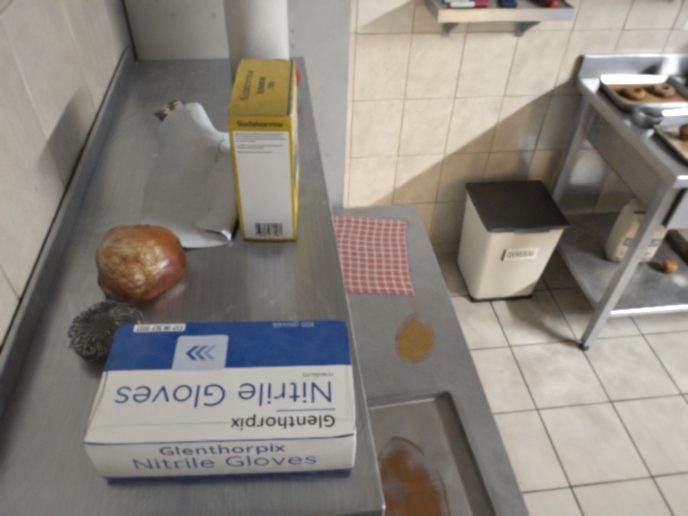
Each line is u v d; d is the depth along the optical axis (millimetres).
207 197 745
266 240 691
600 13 1949
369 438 495
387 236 1364
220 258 664
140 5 1059
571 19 1776
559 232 2173
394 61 1979
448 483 903
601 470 1873
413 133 2197
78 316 550
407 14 1869
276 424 431
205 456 435
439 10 1704
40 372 536
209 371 465
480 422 991
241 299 616
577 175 2453
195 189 759
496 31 1951
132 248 586
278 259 666
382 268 1279
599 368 2189
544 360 2211
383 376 1058
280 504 449
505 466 930
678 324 2374
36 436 486
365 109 2097
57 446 480
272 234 682
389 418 989
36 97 641
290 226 675
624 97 1950
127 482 459
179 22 1090
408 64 1996
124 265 581
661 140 1757
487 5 1745
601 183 2503
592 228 2465
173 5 1067
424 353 1100
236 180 625
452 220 2546
